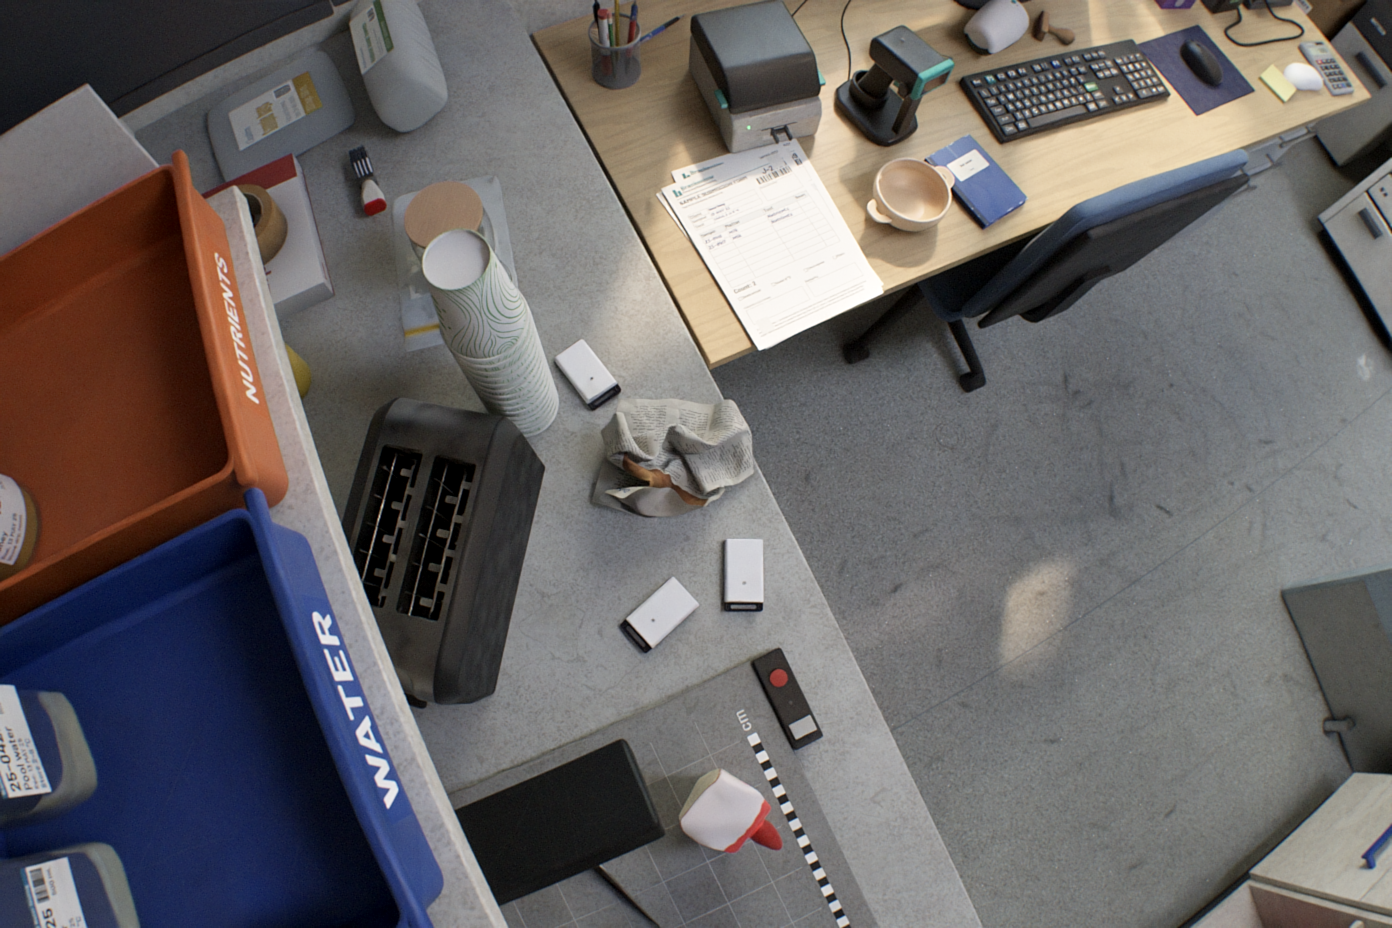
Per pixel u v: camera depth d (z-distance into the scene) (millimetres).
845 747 779
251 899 316
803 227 1109
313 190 954
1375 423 1857
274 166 920
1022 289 1192
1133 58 1215
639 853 729
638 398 880
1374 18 1675
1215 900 1492
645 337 900
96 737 334
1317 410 1863
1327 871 1218
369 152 971
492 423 691
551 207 947
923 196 1120
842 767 773
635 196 1125
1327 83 1258
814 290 1080
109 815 323
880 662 1673
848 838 752
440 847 332
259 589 358
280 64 1019
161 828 323
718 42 1054
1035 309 1465
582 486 851
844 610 1705
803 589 824
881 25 1237
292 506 375
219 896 315
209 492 320
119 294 402
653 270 924
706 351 1058
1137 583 1724
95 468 373
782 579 827
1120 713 1639
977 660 1675
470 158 968
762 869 726
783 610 818
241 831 325
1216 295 1953
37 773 281
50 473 372
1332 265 2006
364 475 668
